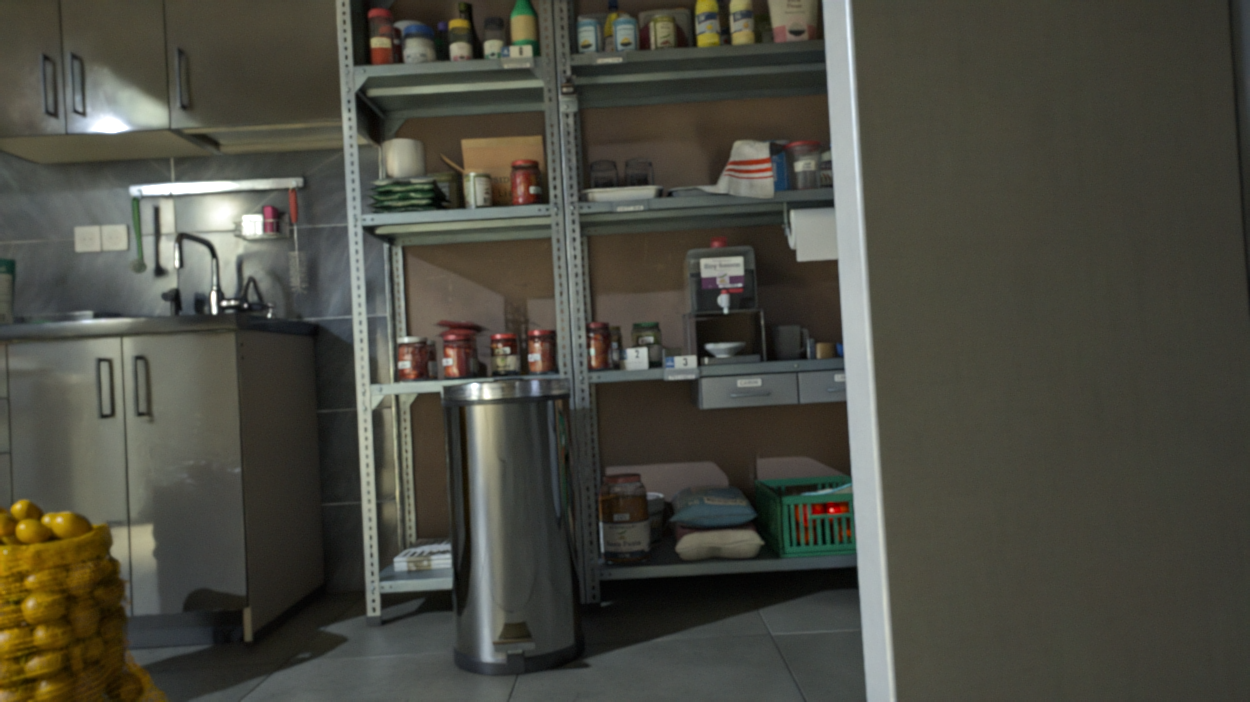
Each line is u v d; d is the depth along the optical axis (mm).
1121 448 1073
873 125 999
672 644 2211
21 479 2403
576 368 2548
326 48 2695
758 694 1849
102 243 3007
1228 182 1133
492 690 1962
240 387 2426
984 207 1034
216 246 3014
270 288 3010
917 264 1007
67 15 2701
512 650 2042
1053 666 1035
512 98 2945
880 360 990
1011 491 1029
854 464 1027
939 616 997
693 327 3009
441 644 2323
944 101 1025
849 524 2619
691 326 3009
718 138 3024
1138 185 1095
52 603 1855
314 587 2882
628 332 3010
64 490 2402
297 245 3013
